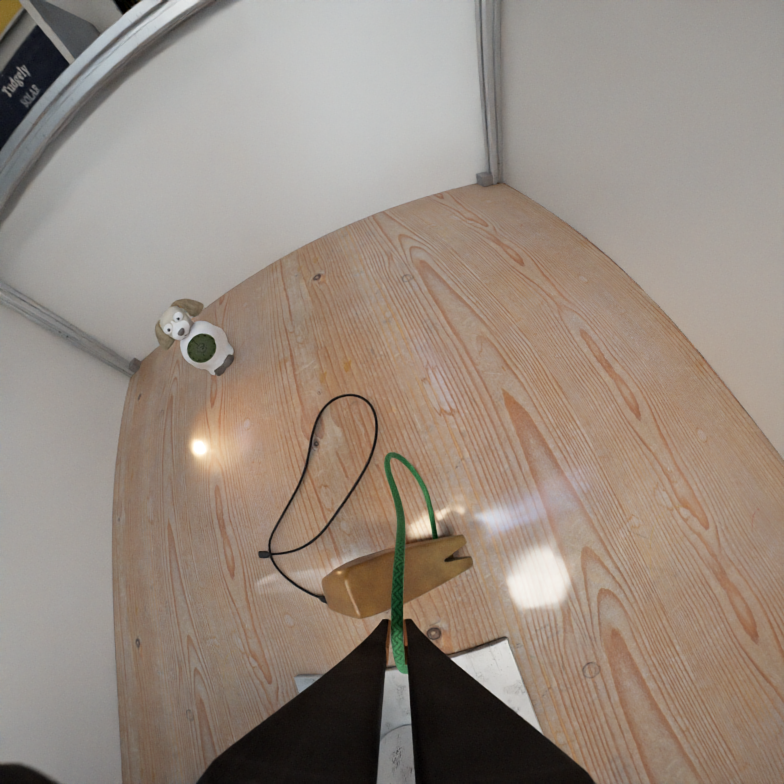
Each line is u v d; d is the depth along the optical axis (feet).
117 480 1.876
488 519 1.052
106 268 1.566
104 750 0.689
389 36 0.949
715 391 0.850
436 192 2.200
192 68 0.813
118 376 2.367
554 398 1.176
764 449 0.649
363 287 1.829
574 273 1.426
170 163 1.217
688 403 0.895
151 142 1.043
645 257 1.091
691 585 0.593
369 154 1.730
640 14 0.407
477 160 1.933
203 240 1.870
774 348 0.563
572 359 1.220
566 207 1.532
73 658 0.861
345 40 0.930
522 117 1.300
